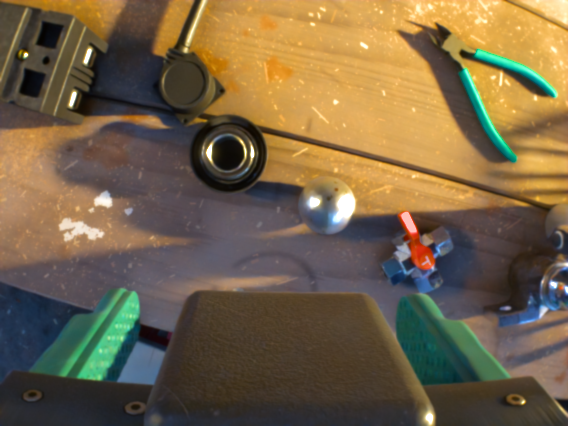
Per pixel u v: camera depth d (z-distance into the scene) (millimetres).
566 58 374
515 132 379
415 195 381
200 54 370
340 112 375
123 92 371
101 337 131
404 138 378
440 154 379
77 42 309
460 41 364
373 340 61
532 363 395
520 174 381
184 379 51
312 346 60
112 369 139
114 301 155
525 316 347
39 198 376
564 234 301
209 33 368
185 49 352
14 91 292
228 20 368
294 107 374
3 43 282
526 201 386
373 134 377
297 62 372
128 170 376
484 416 77
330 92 374
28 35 289
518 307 357
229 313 69
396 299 388
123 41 367
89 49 341
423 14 370
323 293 77
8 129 371
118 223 379
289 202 380
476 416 77
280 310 70
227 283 384
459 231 384
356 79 373
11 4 280
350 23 370
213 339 61
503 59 365
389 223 383
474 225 384
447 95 375
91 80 365
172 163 376
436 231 365
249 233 381
